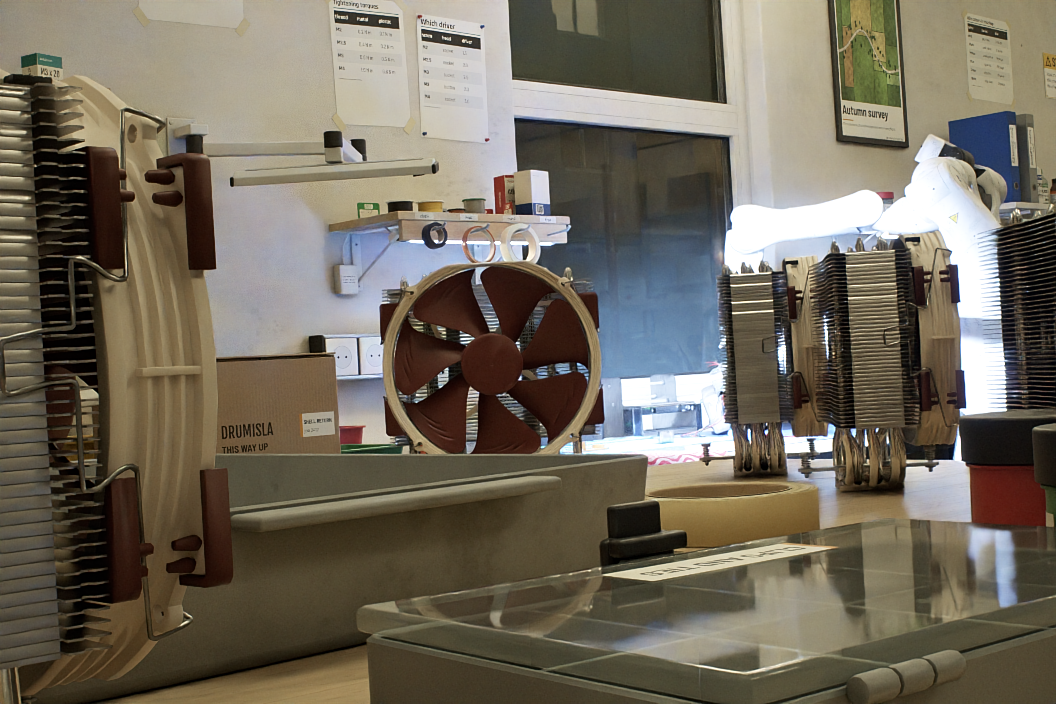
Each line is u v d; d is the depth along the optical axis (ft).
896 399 3.053
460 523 1.807
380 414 11.204
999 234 2.634
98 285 0.967
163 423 0.996
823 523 2.675
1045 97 18.017
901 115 15.874
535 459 2.236
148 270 1.002
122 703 1.472
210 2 10.383
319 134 10.950
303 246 10.815
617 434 12.486
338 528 1.671
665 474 4.031
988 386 10.424
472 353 3.360
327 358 8.519
